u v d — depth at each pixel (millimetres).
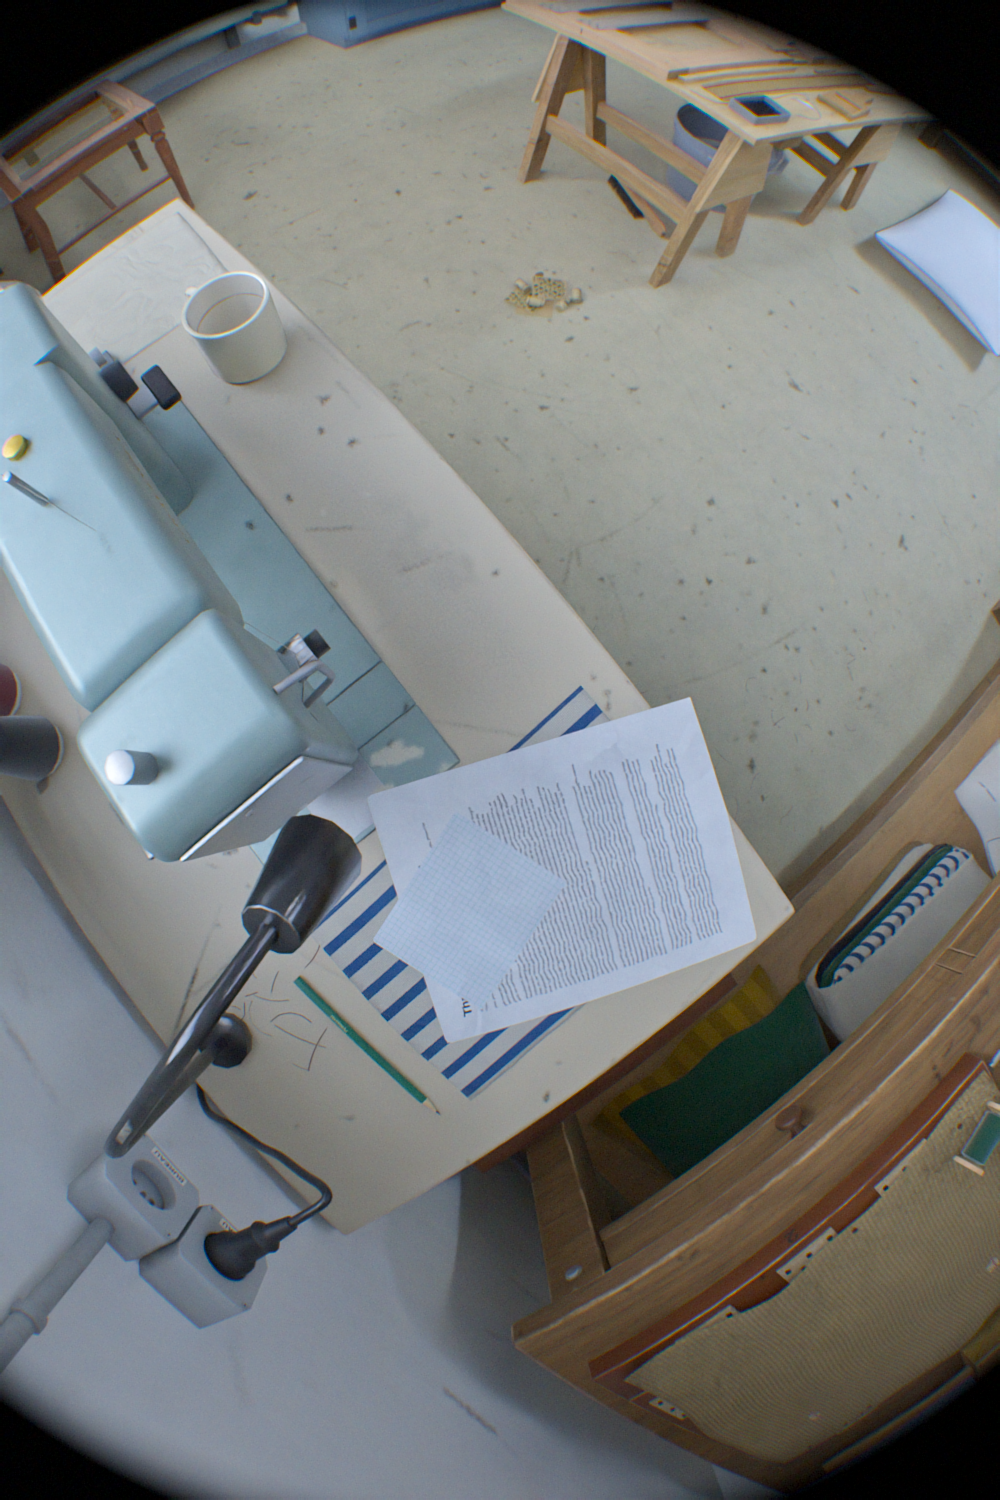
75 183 1393
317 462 601
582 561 1368
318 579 592
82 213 1389
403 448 602
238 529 592
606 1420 630
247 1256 382
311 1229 582
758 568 1372
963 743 1166
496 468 1372
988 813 1066
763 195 1408
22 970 493
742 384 1385
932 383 1395
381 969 588
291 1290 477
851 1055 632
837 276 1402
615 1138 1105
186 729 320
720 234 1309
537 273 1359
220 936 589
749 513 1375
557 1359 490
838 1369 450
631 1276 499
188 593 331
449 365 1378
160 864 590
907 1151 470
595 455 1375
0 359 323
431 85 1411
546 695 597
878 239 1323
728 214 1209
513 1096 587
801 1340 456
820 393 1388
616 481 1374
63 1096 435
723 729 1362
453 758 589
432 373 1377
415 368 1377
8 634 594
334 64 1415
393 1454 360
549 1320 500
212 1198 500
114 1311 305
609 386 1380
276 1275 480
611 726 595
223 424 601
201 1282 355
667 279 1372
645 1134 1037
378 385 1375
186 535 388
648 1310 493
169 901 589
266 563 592
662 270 1327
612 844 591
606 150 1147
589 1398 662
